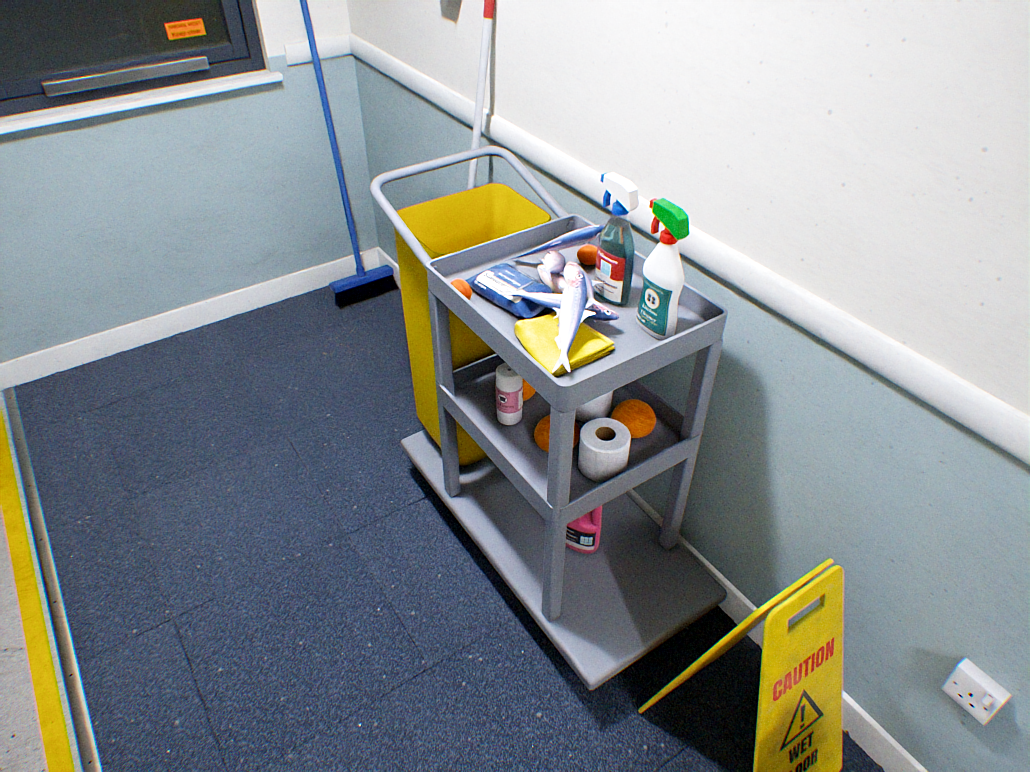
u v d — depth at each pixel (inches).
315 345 113.12
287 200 114.24
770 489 65.54
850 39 44.79
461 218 76.44
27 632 75.85
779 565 68.27
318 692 70.98
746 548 71.52
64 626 76.25
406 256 71.03
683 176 60.69
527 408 71.58
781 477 63.79
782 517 65.53
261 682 71.75
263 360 110.29
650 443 67.91
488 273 62.76
